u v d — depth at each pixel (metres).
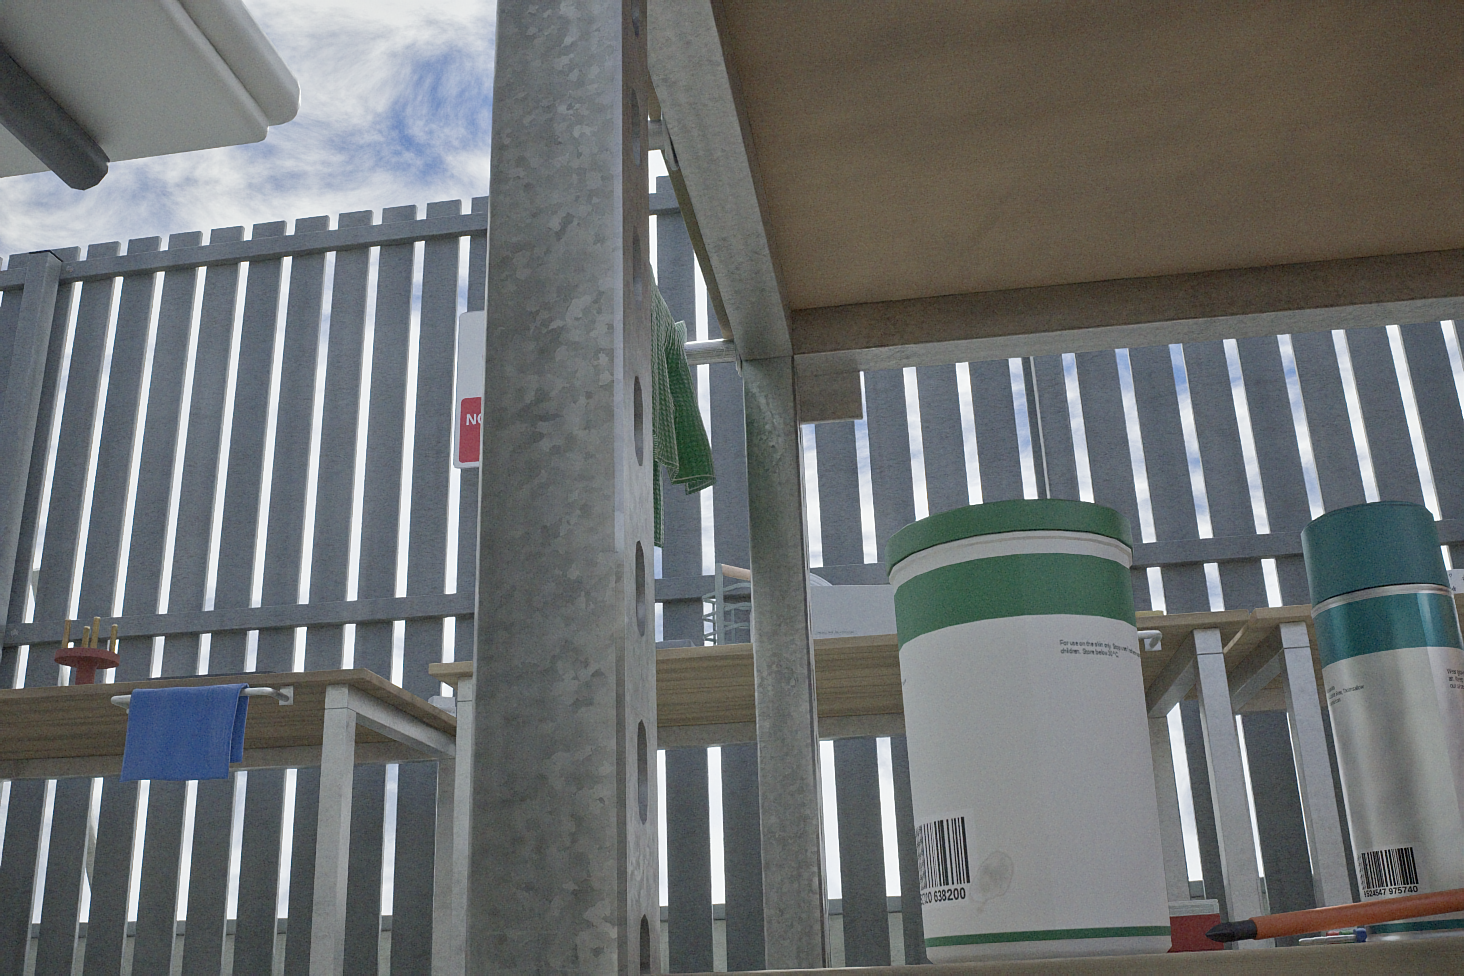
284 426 3.292
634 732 0.348
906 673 0.588
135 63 0.602
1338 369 2.945
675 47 0.698
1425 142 0.867
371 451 3.233
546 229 0.391
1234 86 0.807
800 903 0.913
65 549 3.270
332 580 3.135
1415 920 0.569
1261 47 0.772
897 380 3.092
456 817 2.129
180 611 3.167
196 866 2.952
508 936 0.325
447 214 3.429
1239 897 1.919
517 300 0.384
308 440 3.270
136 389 3.394
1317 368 2.953
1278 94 0.815
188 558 3.210
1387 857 0.584
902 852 2.743
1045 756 0.533
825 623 2.206
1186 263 1.012
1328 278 1.006
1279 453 2.902
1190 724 2.742
